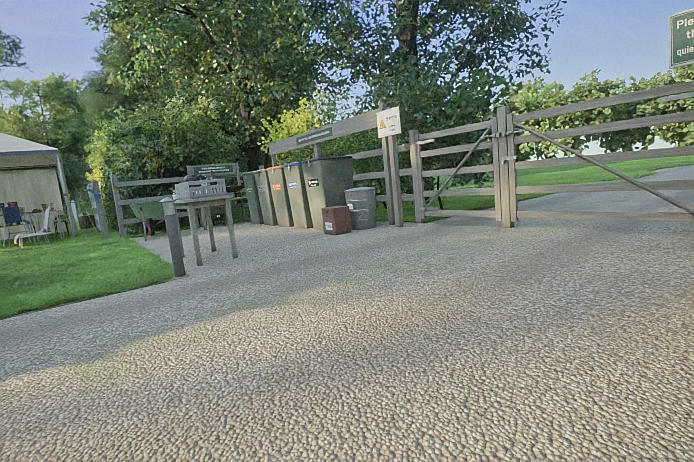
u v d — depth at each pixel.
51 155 8.712
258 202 6.580
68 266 3.906
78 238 7.312
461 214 4.082
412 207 6.496
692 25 1.939
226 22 9.577
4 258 5.208
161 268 3.256
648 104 45.540
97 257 4.258
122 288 2.700
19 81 37.880
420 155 4.407
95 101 21.389
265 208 6.298
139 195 7.183
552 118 49.700
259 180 6.245
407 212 5.610
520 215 3.534
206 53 10.152
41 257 4.813
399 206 4.459
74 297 2.498
